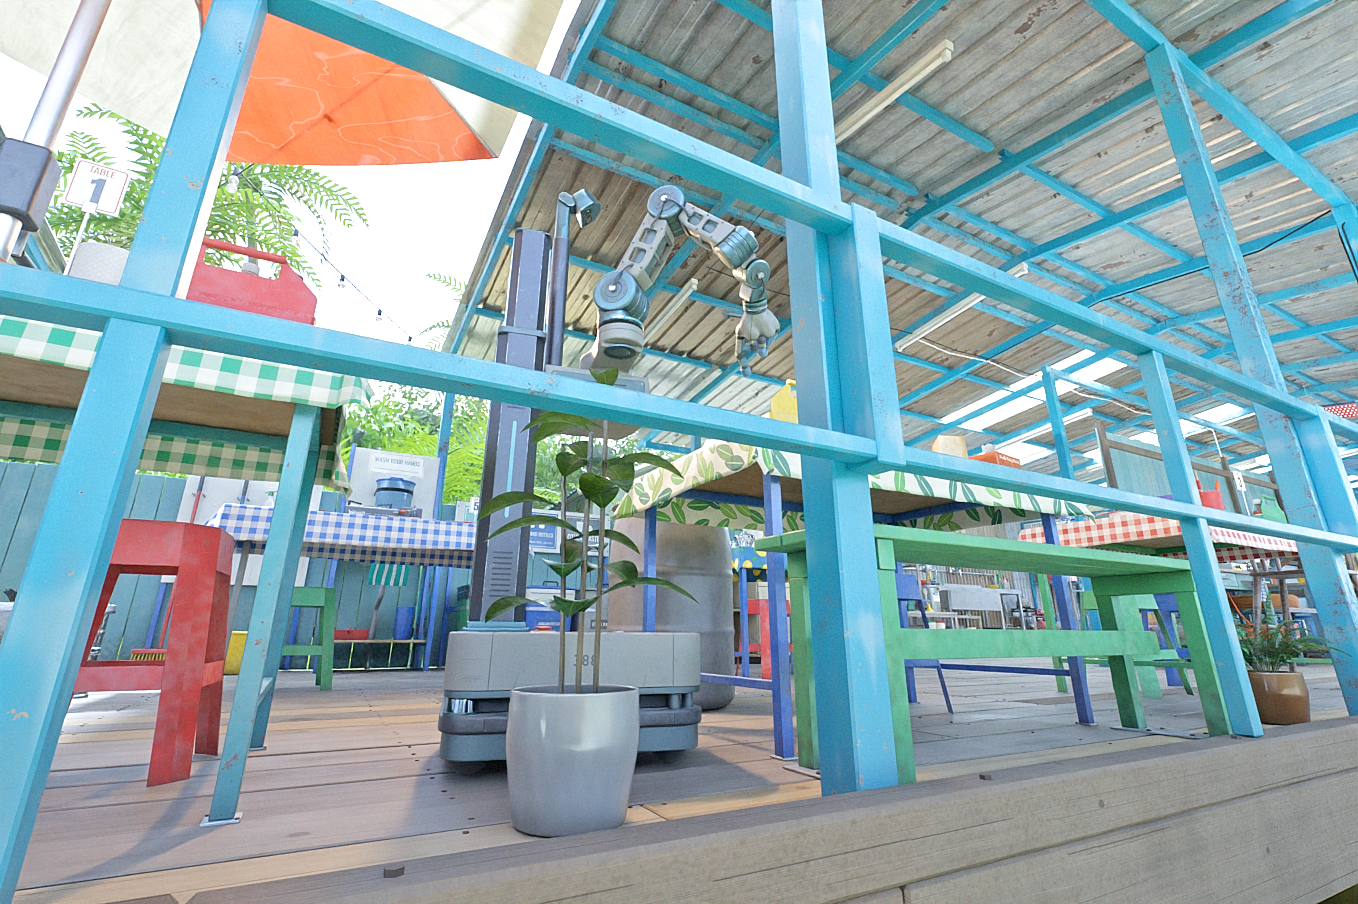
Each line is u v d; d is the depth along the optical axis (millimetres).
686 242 4299
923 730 1702
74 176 1019
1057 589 1941
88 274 1191
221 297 1062
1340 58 2896
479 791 1034
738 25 2911
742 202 4095
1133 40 2601
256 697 900
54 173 1239
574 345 5575
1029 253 4555
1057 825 897
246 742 881
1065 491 1178
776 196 1019
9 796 432
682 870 621
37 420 1366
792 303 1150
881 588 1108
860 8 2814
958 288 5082
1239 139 3419
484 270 4431
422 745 1453
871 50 2884
